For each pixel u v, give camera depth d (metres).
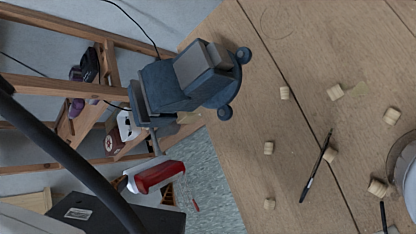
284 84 0.356
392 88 0.254
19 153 1.102
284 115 0.354
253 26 0.401
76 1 0.656
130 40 0.915
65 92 0.588
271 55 0.381
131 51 1.007
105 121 1.558
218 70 0.359
